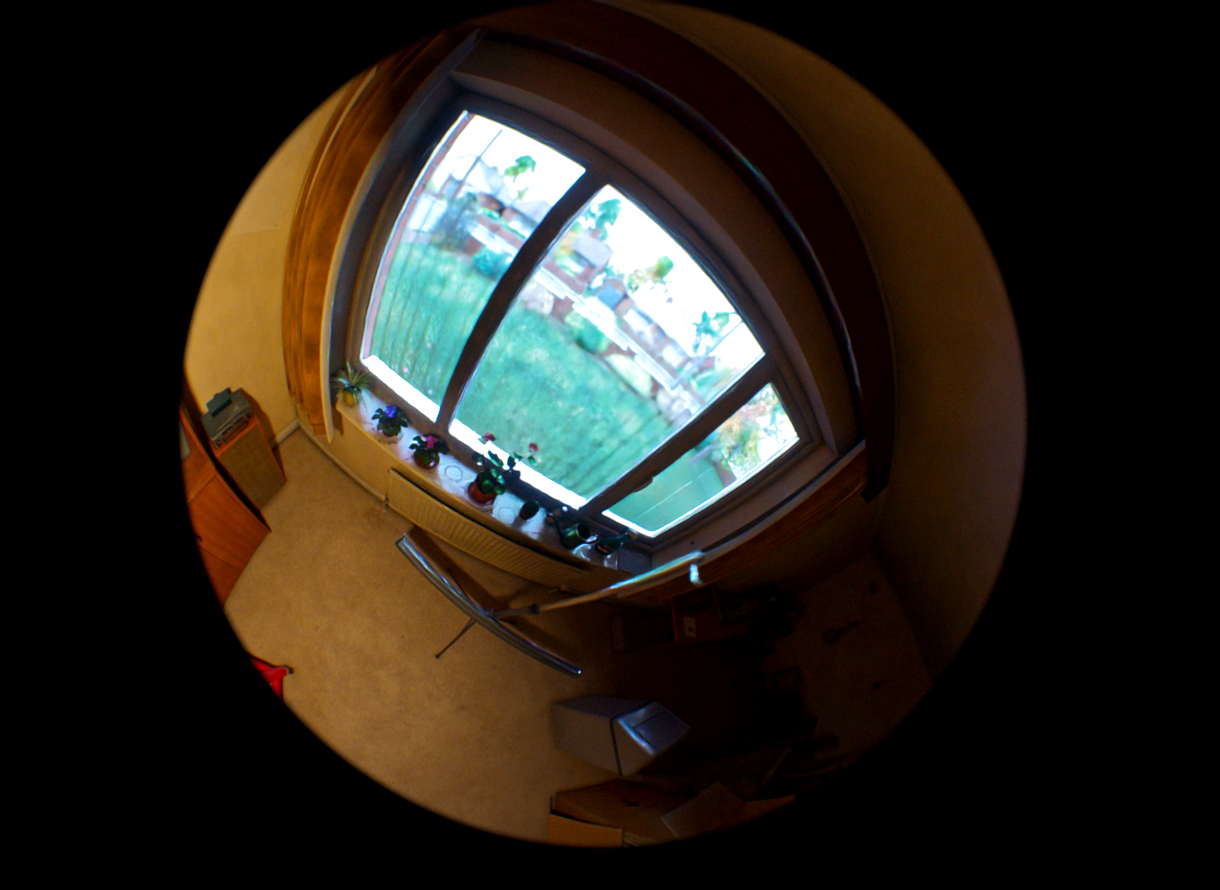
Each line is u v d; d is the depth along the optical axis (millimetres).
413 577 945
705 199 365
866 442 463
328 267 270
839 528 1238
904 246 173
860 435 686
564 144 364
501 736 498
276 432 567
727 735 923
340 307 494
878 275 321
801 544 1292
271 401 481
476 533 1041
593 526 1249
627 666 1333
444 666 684
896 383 501
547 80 172
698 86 103
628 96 212
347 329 597
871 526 1379
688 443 910
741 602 1358
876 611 1235
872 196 160
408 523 1139
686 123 241
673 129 264
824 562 1728
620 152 348
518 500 1066
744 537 826
